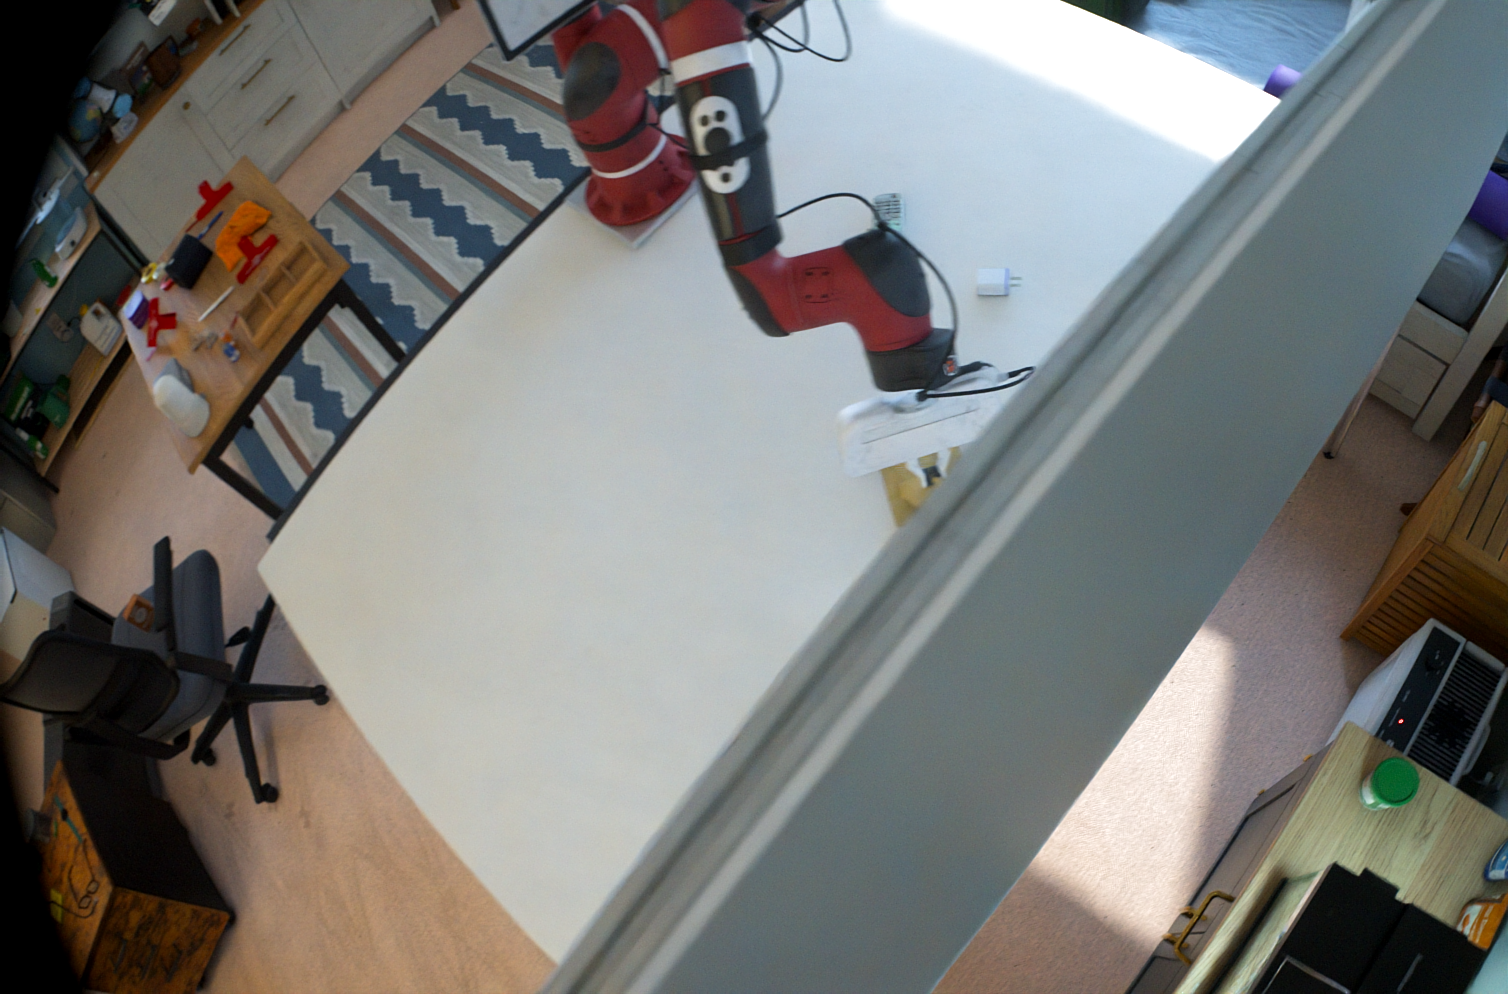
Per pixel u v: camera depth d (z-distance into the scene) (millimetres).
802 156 1546
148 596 1684
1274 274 381
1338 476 2345
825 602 1247
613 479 1312
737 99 938
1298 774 1561
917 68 1632
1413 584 1816
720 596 1247
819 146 1555
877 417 1134
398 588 1241
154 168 2190
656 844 237
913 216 1490
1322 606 2218
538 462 1322
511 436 1339
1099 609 473
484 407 1360
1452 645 1703
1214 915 1414
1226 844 1923
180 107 2162
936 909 621
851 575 1261
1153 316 301
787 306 1044
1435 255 1307
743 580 1256
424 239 2662
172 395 1418
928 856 466
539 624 1226
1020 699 430
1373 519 2303
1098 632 513
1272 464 827
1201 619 1161
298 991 1748
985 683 351
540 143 2808
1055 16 1693
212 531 2253
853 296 1048
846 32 1154
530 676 1197
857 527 1287
